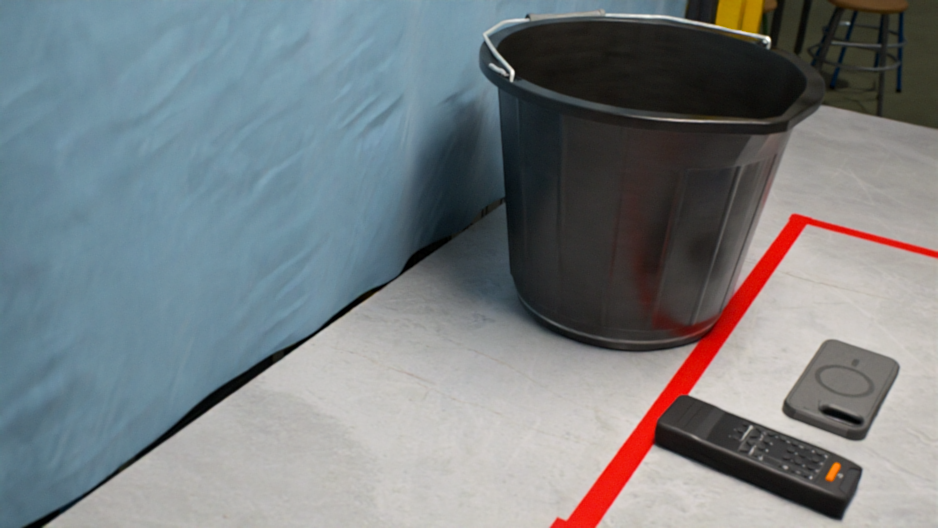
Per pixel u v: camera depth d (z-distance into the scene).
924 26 5.921
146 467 0.862
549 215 1.009
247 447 0.893
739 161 0.946
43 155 0.706
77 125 0.725
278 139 0.934
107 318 0.802
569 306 1.048
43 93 0.692
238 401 0.950
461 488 0.863
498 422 0.945
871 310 1.170
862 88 4.820
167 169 0.822
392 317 1.095
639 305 1.023
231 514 0.819
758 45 1.115
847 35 4.704
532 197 1.018
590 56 1.180
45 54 0.685
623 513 0.847
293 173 0.962
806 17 5.074
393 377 0.998
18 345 0.738
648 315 1.030
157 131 0.799
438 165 1.211
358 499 0.843
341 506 0.835
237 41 0.856
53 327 0.756
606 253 0.995
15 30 0.661
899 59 4.740
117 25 0.734
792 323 1.134
